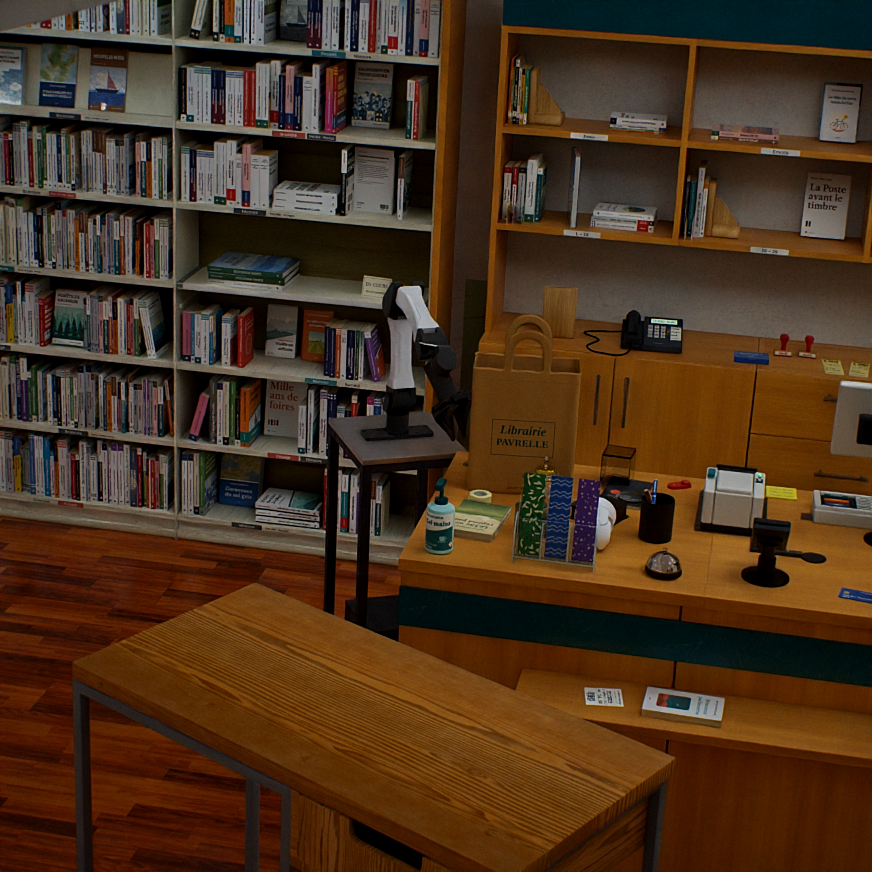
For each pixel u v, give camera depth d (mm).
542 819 2885
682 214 5684
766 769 4021
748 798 4054
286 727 3129
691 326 5928
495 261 5741
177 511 6272
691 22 5353
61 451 6305
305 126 5740
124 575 6004
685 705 3890
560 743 3121
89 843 3455
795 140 5571
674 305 5916
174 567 6084
